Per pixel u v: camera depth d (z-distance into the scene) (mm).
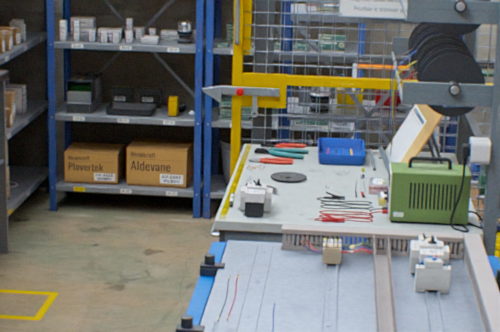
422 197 3585
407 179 3576
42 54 7026
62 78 7049
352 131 4686
